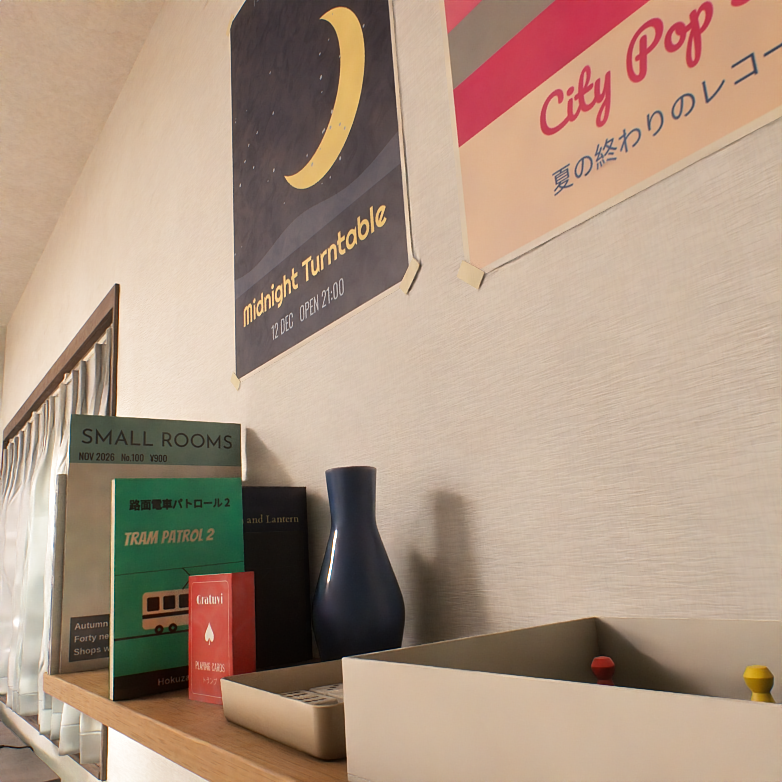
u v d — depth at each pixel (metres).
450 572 0.582
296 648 0.705
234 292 1.012
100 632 0.785
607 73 0.490
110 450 0.836
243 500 0.727
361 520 0.576
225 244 1.059
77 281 1.953
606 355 0.472
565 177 0.513
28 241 2.419
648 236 0.453
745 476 0.389
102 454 0.830
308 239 0.837
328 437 0.763
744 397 0.393
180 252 1.232
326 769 0.329
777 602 0.370
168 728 0.449
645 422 0.443
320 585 0.564
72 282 2.011
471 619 0.557
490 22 0.597
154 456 0.865
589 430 0.478
